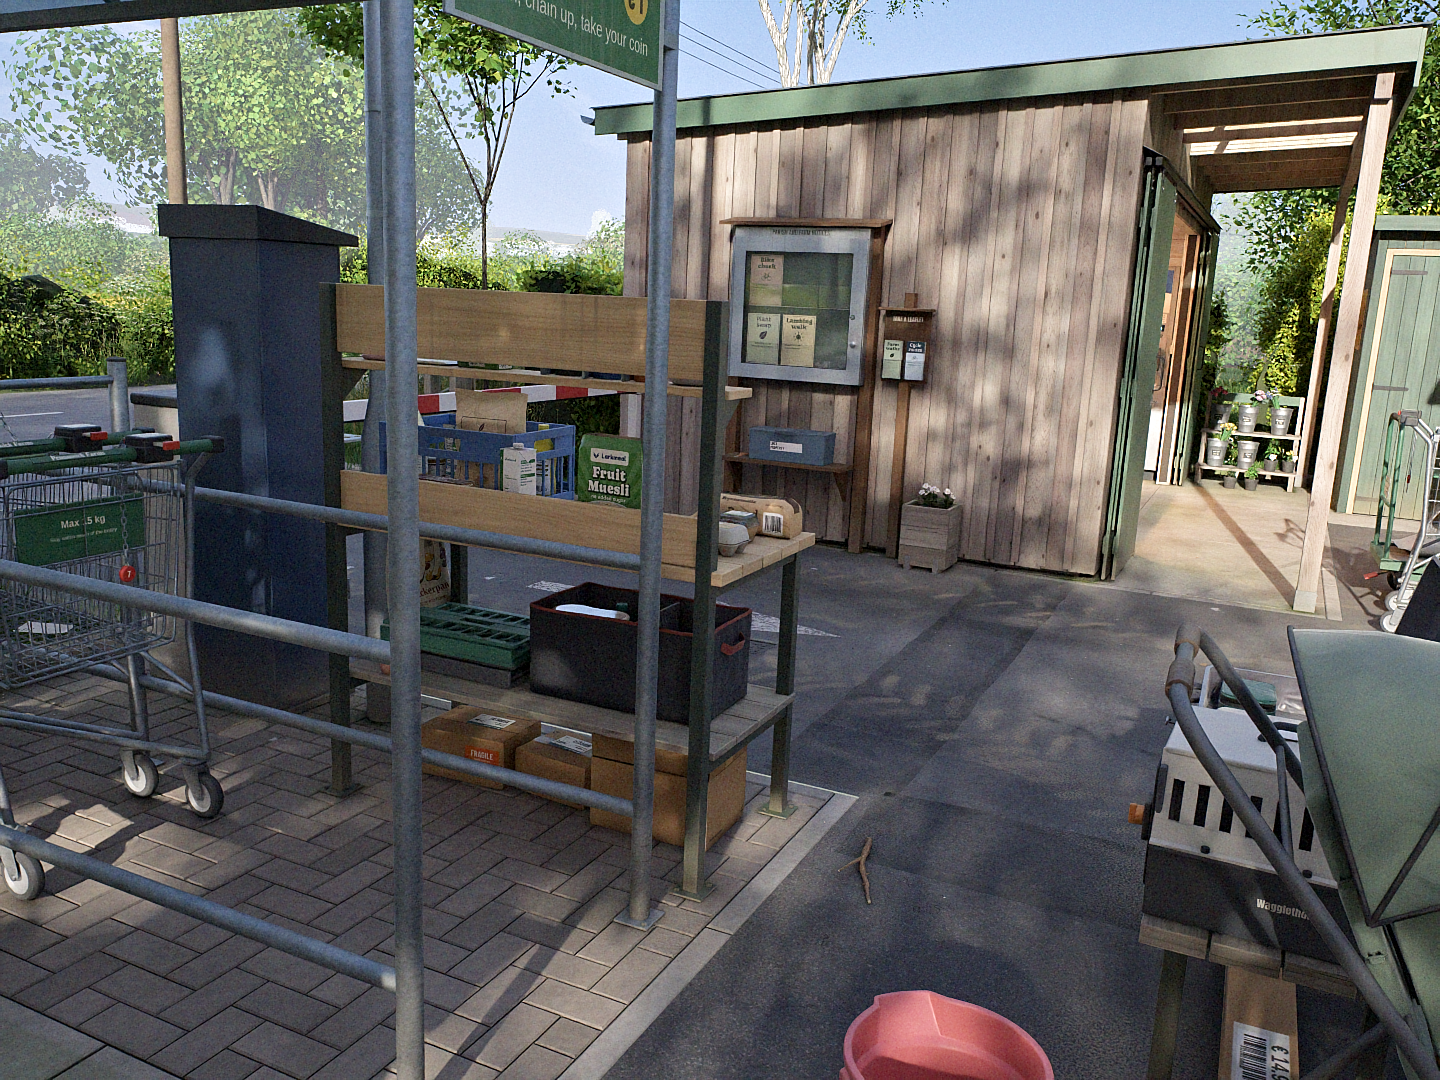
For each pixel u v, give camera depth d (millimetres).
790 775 3604
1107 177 5979
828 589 5962
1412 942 1348
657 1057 2243
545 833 3150
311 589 3929
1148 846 1922
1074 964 2628
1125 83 5772
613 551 2599
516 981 2470
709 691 2768
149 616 2996
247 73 45133
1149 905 1965
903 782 3588
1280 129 7312
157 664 3107
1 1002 2322
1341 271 10815
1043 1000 2486
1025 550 6502
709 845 3098
